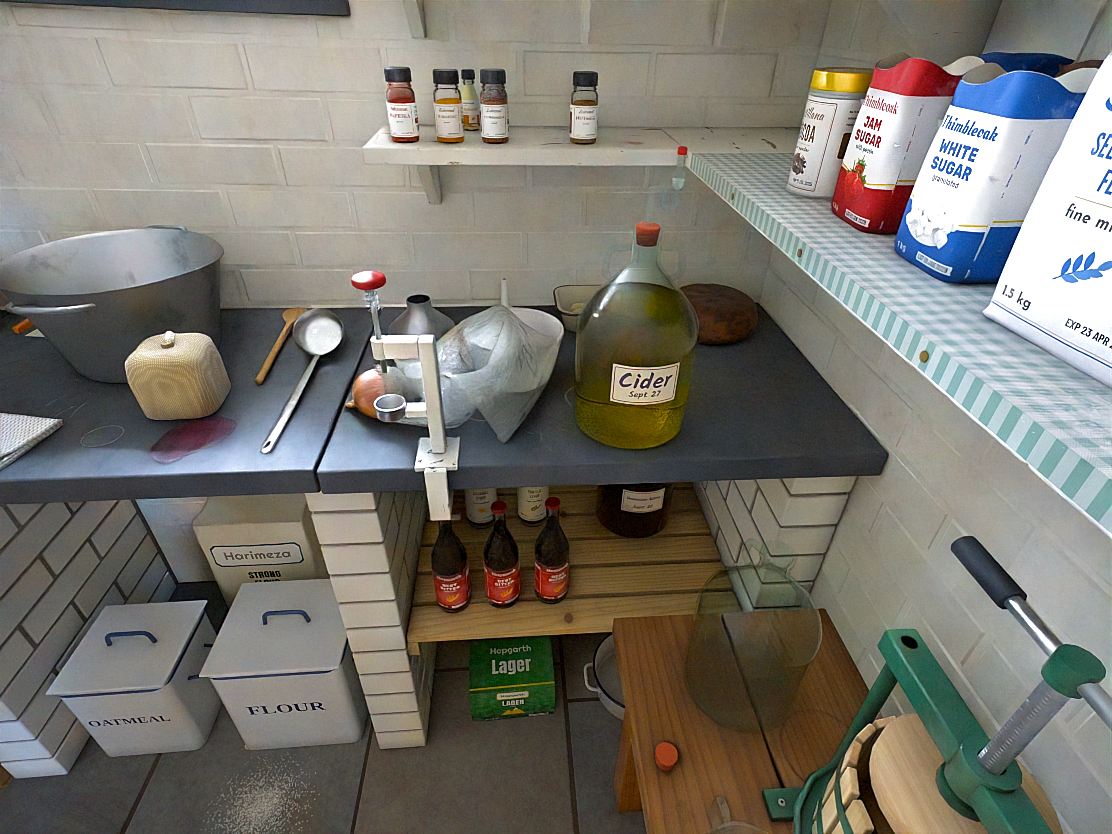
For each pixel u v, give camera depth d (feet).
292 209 3.805
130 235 3.660
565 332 3.947
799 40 3.475
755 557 3.719
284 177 3.700
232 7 3.145
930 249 1.640
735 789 2.749
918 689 1.895
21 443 2.793
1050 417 1.088
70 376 3.368
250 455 2.818
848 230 1.994
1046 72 1.878
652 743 2.908
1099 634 1.920
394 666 3.851
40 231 3.788
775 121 3.714
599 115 3.623
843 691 3.153
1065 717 2.049
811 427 3.094
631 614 3.906
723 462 2.877
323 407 3.162
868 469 2.972
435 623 3.822
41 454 2.799
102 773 4.302
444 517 2.862
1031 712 1.519
